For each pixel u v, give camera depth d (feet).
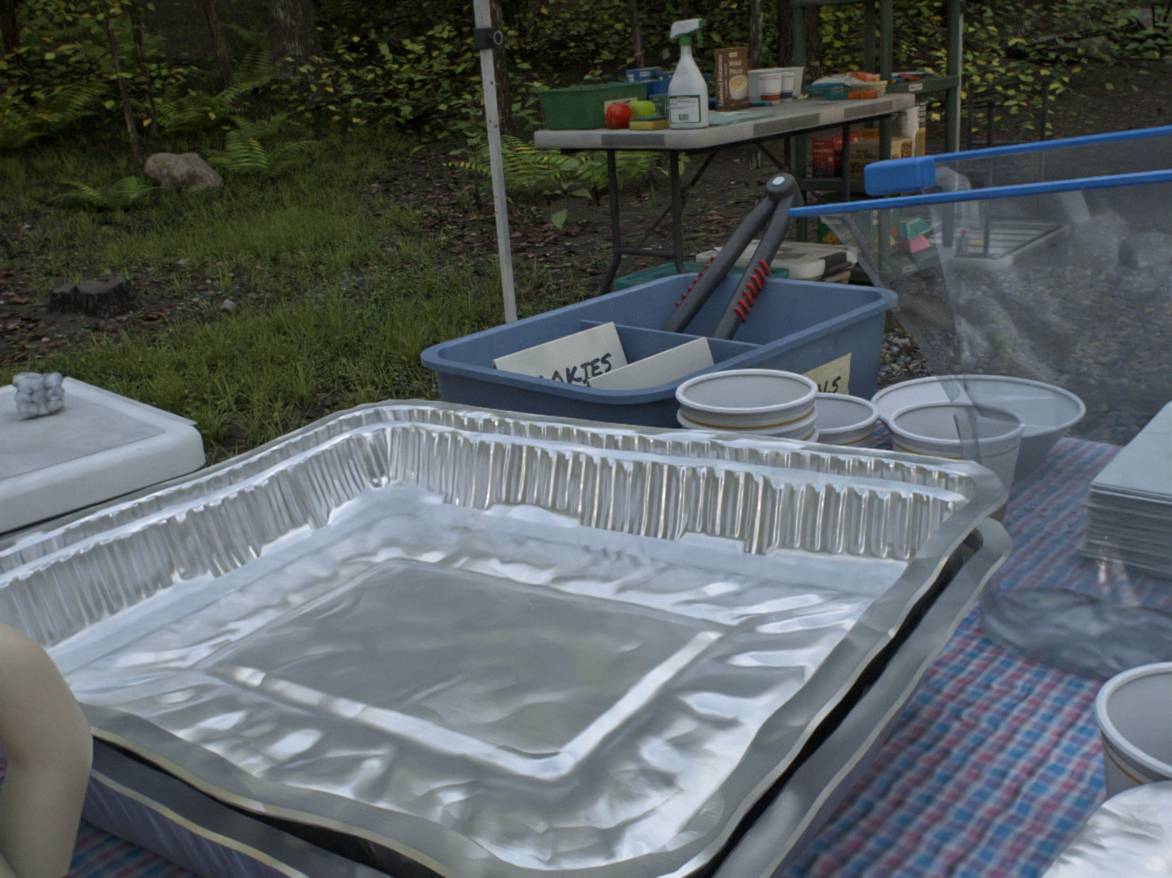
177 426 6.359
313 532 1.735
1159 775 0.951
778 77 12.302
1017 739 1.310
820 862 1.141
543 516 1.688
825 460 1.455
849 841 1.168
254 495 1.676
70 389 7.281
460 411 1.792
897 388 2.234
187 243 22.299
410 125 35.252
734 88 11.897
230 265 19.564
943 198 1.289
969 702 1.385
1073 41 32.100
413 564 1.597
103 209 25.935
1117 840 0.811
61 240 23.714
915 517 1.385
